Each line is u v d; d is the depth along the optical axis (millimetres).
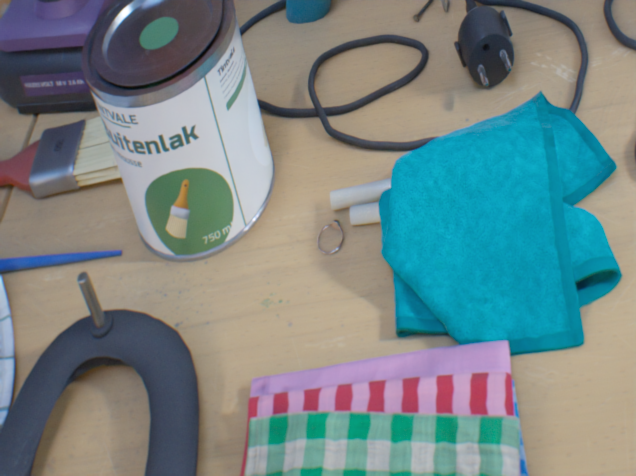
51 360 623
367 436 542
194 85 628
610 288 598
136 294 675
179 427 573
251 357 621
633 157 668
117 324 631
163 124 631
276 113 768
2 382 638
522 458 534
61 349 627
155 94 619
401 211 628
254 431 567
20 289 700
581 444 538
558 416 552
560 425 548
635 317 584
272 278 661
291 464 546
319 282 650
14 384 644
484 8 745
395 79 771
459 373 566
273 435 561
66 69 803
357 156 722
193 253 682
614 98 709
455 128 721
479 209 633
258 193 696
